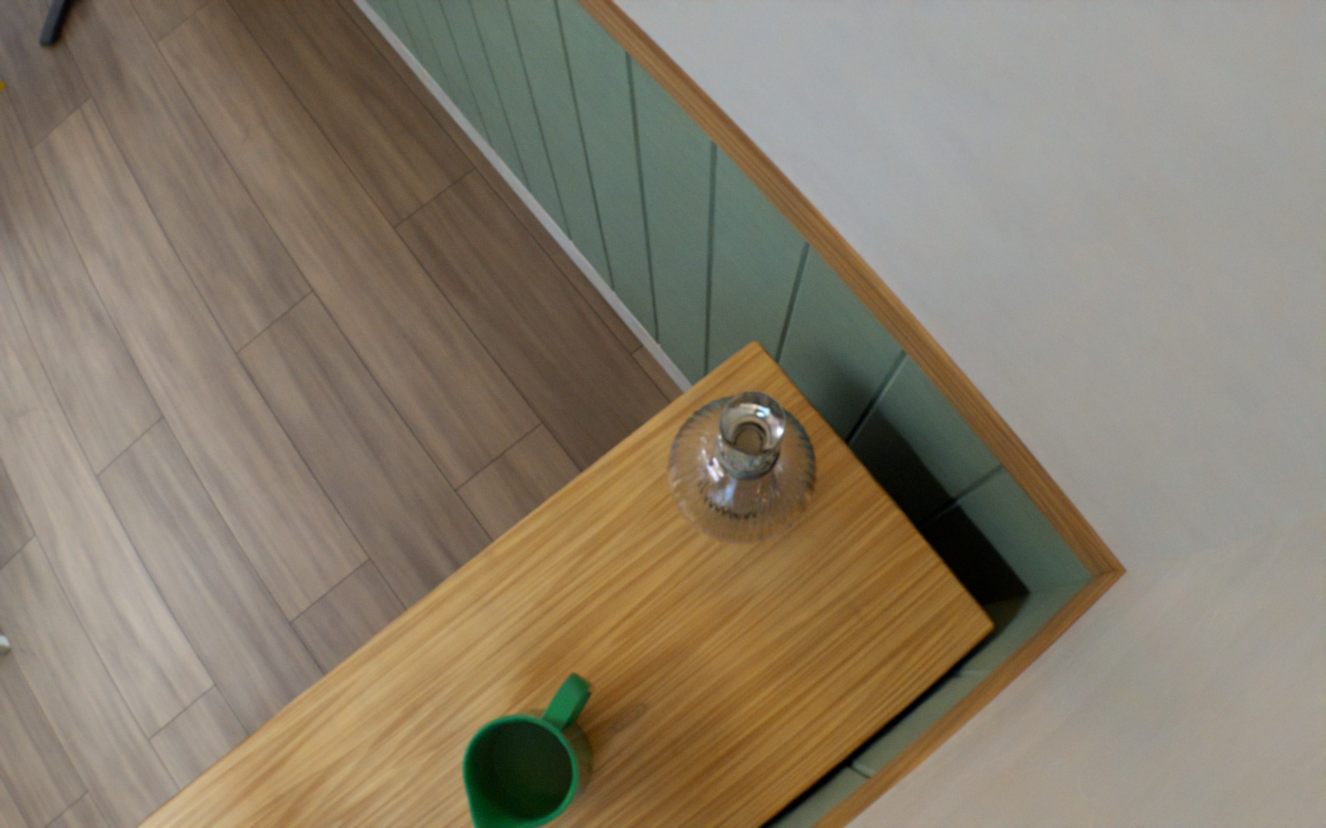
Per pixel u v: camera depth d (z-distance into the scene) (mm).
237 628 1591
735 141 756
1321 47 265
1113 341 506
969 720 649
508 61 1177
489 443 1662
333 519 1634
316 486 1646
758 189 792
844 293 788
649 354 1695
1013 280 558
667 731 788
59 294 1735
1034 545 786
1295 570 395
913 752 657
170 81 1841
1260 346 397
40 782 1518
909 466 933
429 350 1699
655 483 834
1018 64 420
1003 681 656
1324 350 358
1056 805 391
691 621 808
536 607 811
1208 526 532
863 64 536
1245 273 377
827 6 522
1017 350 611
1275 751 274
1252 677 340
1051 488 687
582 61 937
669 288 1277
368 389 1684
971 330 649
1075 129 417
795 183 733
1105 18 351
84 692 1560
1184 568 554
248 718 1556
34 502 1639
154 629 1588
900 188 602
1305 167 308
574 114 1094
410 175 1776
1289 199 326
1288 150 310
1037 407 637
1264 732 293
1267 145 319
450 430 1667
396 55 1838
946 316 668
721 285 1069
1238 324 402
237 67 1843
